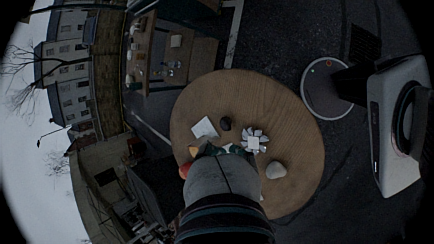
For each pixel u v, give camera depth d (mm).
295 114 291
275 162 329
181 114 536
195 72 1545
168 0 779
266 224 51
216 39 1244
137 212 4807
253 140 348
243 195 75
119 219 3970
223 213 55
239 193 75
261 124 354
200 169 95
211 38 1279
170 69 1222
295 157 317
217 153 179
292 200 349
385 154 85
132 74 893
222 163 98
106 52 2746
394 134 68
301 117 284
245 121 380
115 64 3243
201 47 1388
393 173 66
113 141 3199
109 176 3250
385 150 85
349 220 833
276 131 333
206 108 450
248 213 55
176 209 1180
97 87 3009
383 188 82
